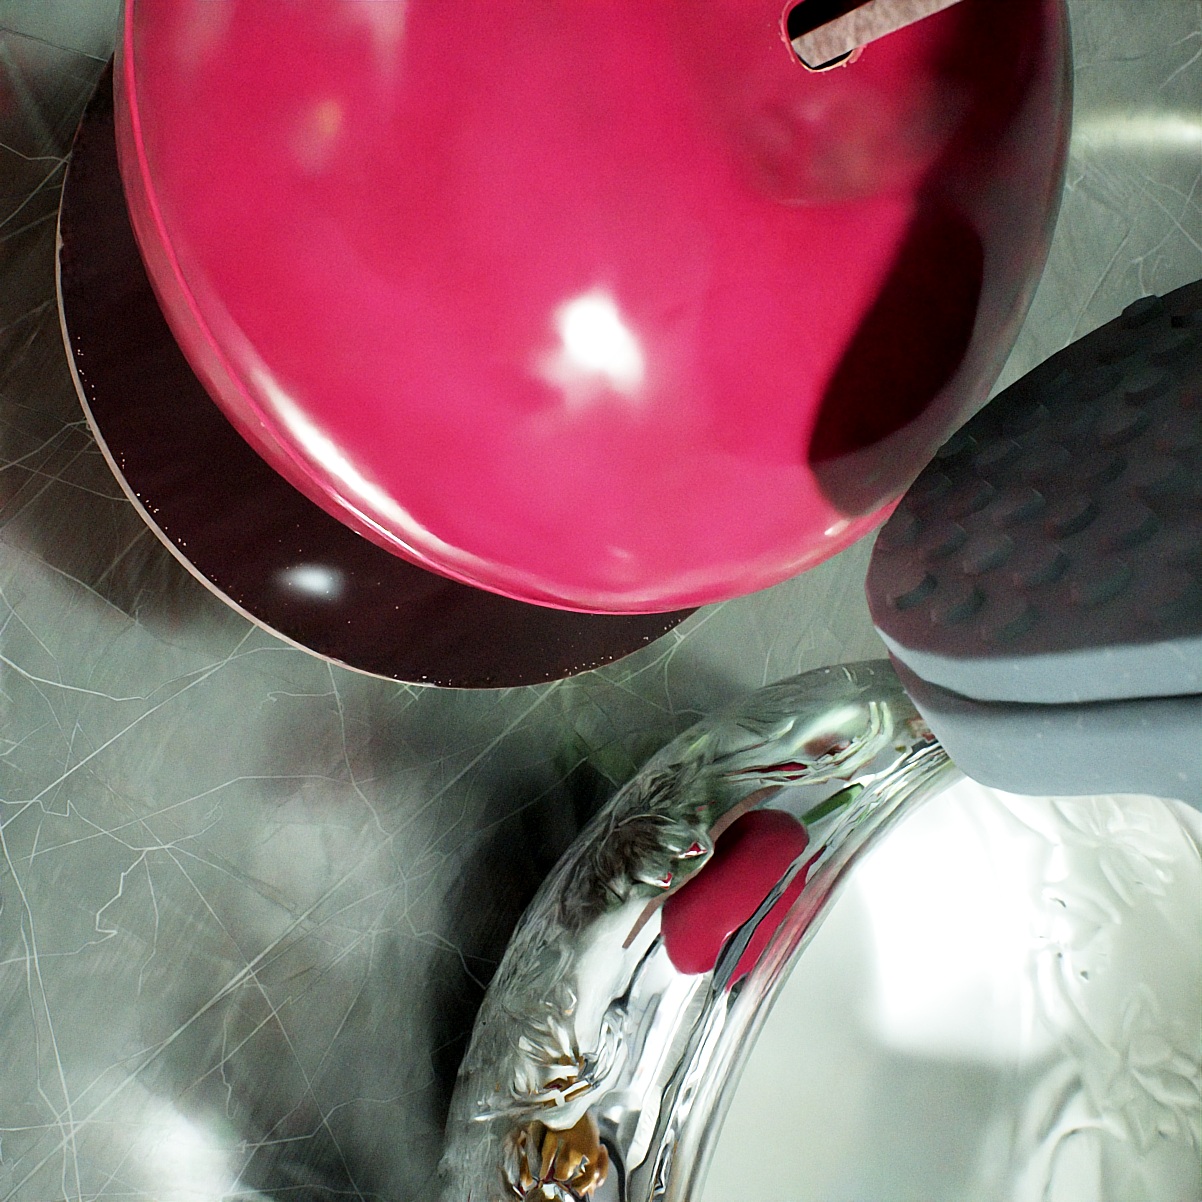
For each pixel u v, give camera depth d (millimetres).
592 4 73
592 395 79
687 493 85
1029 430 86
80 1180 145
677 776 148
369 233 75
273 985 157
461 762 171
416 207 74
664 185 75
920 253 83
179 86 77
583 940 138
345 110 73
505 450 81
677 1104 127
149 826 147
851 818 140
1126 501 73
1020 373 237
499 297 76
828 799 141
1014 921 215
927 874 214
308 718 158
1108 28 247
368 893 164
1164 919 201
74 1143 144
